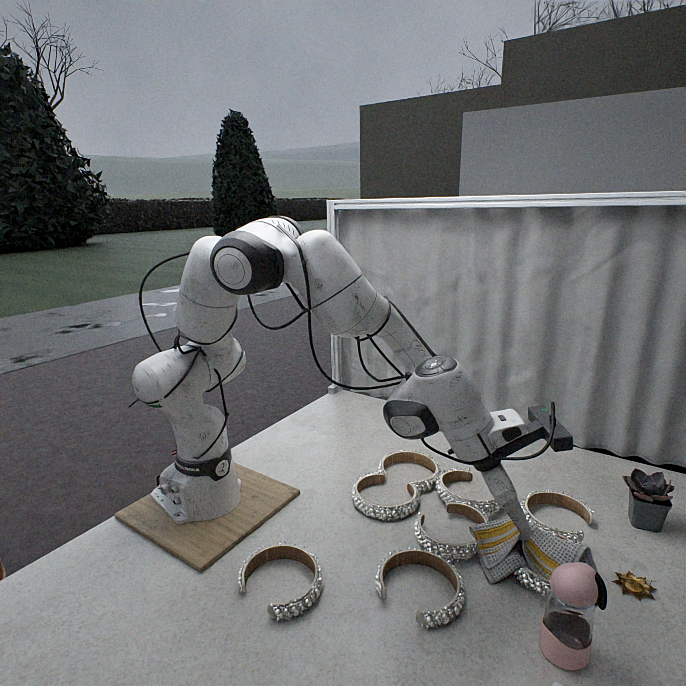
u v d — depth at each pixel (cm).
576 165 214.5
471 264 136.2
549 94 556.2
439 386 74.2
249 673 69.6
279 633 76.0
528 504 103.4
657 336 115.4
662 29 485.5
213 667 70.7
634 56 503.7
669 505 95.2
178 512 103.2
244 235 72.0
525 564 83.6
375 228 150.6
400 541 96.1
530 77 562.3
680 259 108.2
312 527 100.8
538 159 221.8
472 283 137.4
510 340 136.6
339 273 74.2
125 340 517.1
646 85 504.6
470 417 75.6
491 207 124.2
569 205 113.5
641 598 80.8
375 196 859.4
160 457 274.1
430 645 73.4
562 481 115.3
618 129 202.8
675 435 119.2
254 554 88.9
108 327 573.0
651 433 121.1
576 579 66.1
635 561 89.5
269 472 121.8
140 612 80.5
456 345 147.6
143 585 86.3
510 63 570.0
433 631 75.8
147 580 87.4
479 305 138.4
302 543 96.1
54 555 94.2
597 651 71.9
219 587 85.4
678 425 118.3
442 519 102.4
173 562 91.7
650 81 501.9
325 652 72.7
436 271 142.1
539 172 223.1
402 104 786.1
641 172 202.8
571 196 112.8
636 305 115.2
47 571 90.1
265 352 464.8
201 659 72.0
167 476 105.6
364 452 130.6
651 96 194.1
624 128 201.7
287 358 445.3
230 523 100.6
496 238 130.8
